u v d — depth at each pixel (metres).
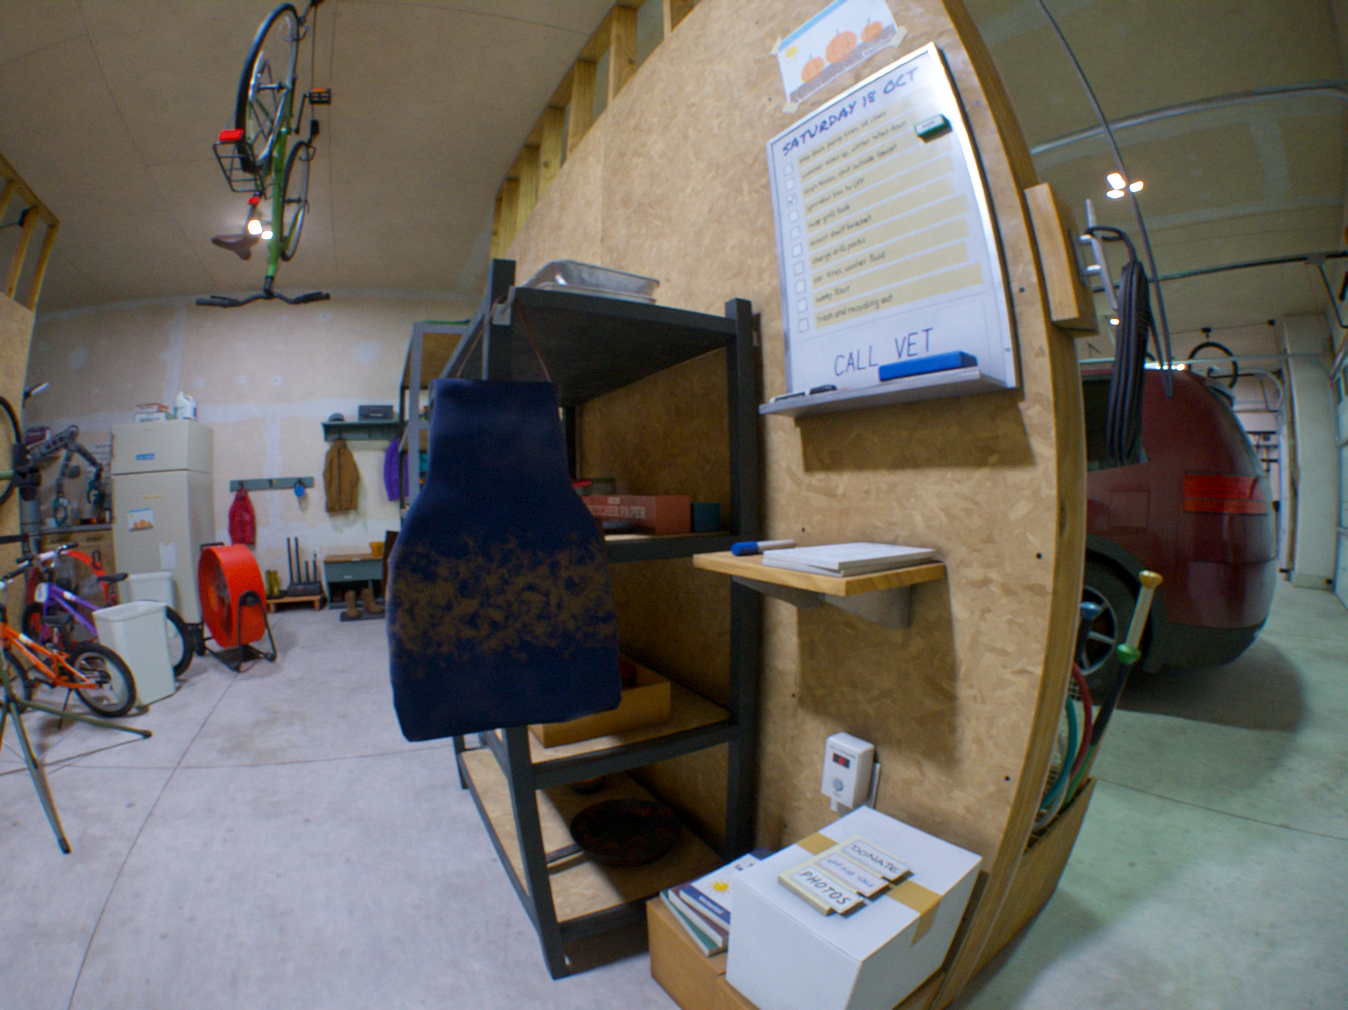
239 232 2.739
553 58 1.759
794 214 0.790
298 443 4.224
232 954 0.626
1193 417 1.500
